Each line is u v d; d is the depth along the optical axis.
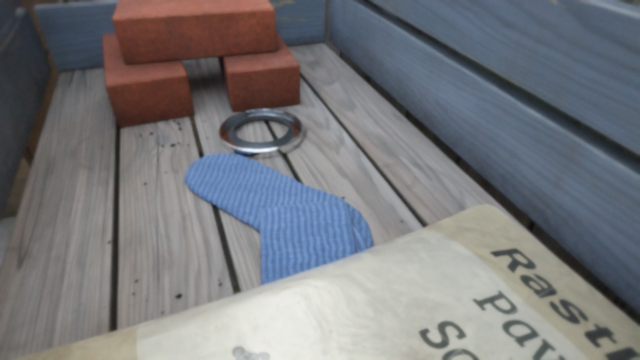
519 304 0.234
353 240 0.340
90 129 0.507
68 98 0.571
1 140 0.403
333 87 0.614
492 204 0.407
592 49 0.293
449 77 0.452
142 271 0.333
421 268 0.251
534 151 0.362
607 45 0.283
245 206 0.390
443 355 0.198
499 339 0.208
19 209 0.389
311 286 0.239
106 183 0.423
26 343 0.282
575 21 0.301
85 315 0.300
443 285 0.239
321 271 0.254
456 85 0.443
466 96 0.432
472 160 0.443
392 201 0.408
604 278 0.322
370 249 0.292
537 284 0.256
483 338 0.208
